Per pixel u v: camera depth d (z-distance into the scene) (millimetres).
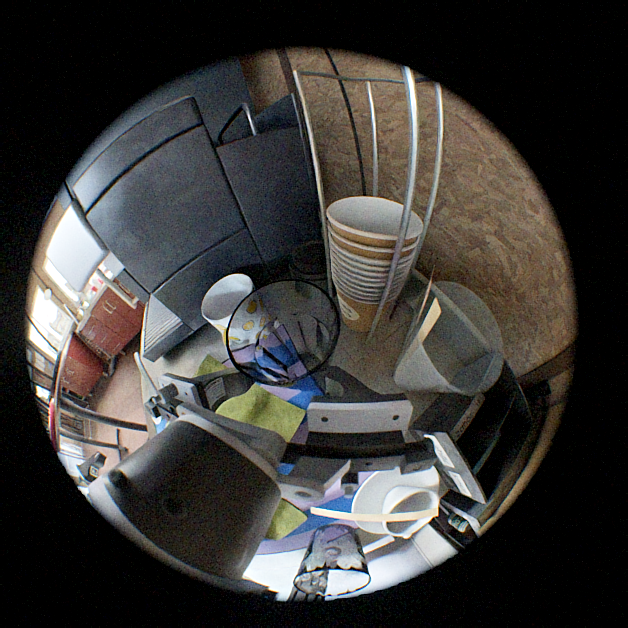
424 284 197
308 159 167
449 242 201
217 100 115
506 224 82
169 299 214
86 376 1046
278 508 128
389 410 54
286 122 124
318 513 117
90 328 917
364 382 207
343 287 163
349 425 59
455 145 70
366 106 111
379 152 189
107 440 883
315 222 261
